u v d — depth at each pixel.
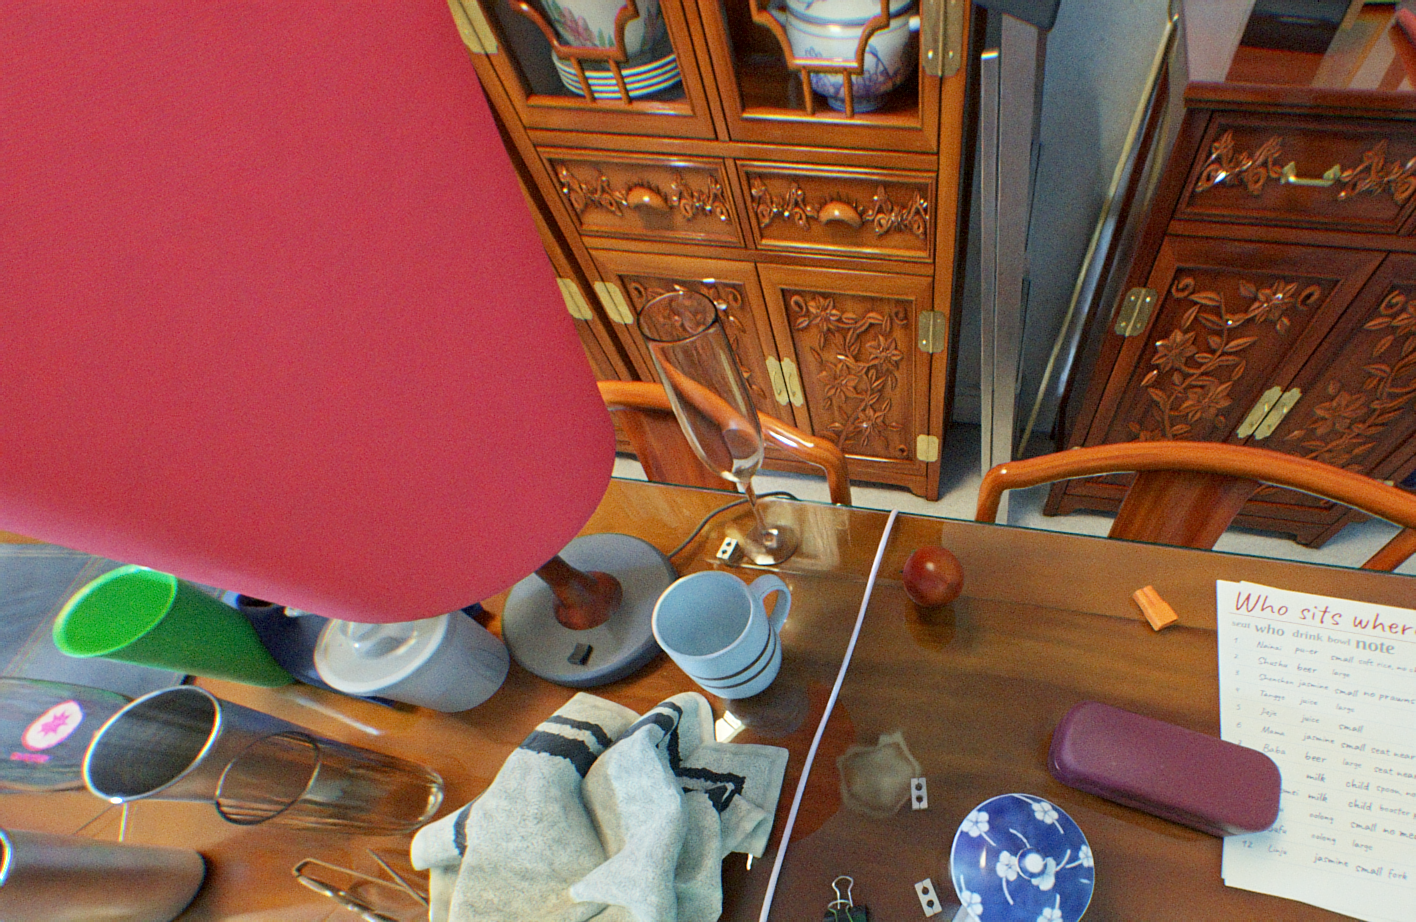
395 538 0.221
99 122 0.110
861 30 0.776
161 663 0.378
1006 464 0.559
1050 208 1.155
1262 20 0.708
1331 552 1.476
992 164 0.757
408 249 0.167
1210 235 0.859
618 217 0.998
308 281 0.150
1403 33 0.741
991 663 0.456
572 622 0.440
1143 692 0.442
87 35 0.104
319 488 0.188
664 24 0.876
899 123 0.801
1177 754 0.362
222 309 0.140
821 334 1.145
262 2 0.121
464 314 0.191
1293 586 0.479
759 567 0.501
